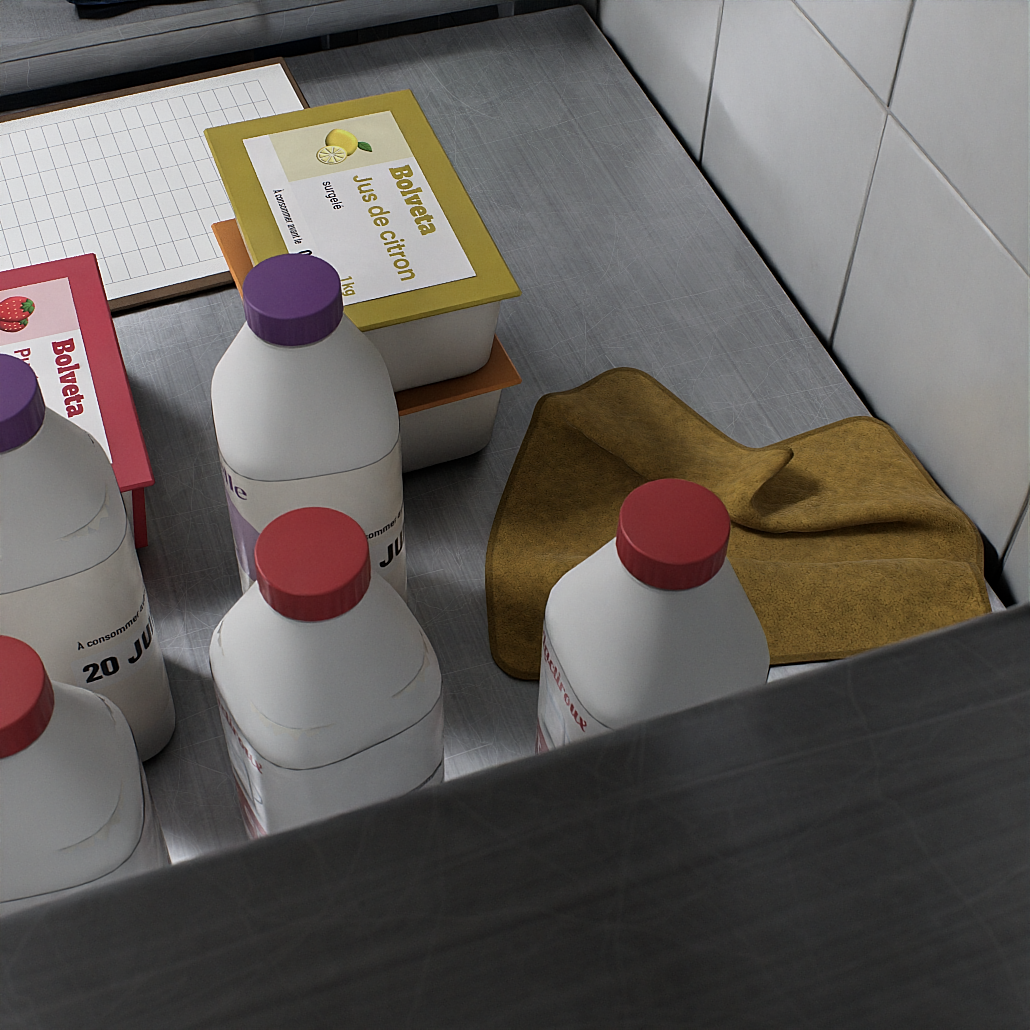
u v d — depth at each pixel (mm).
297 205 855
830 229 982
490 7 1520
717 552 574
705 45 1086
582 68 1170
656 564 572
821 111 955
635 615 592
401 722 604
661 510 585
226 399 690
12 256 1012
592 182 1082
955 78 811
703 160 1138
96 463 664
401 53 1177
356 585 566
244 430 681
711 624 596
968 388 876
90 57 1133
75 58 1129
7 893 554
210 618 835
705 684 606
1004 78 771
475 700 806
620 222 1055
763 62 1010
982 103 794
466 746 788
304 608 562
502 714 801
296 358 664
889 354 951
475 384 862
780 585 846
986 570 907
